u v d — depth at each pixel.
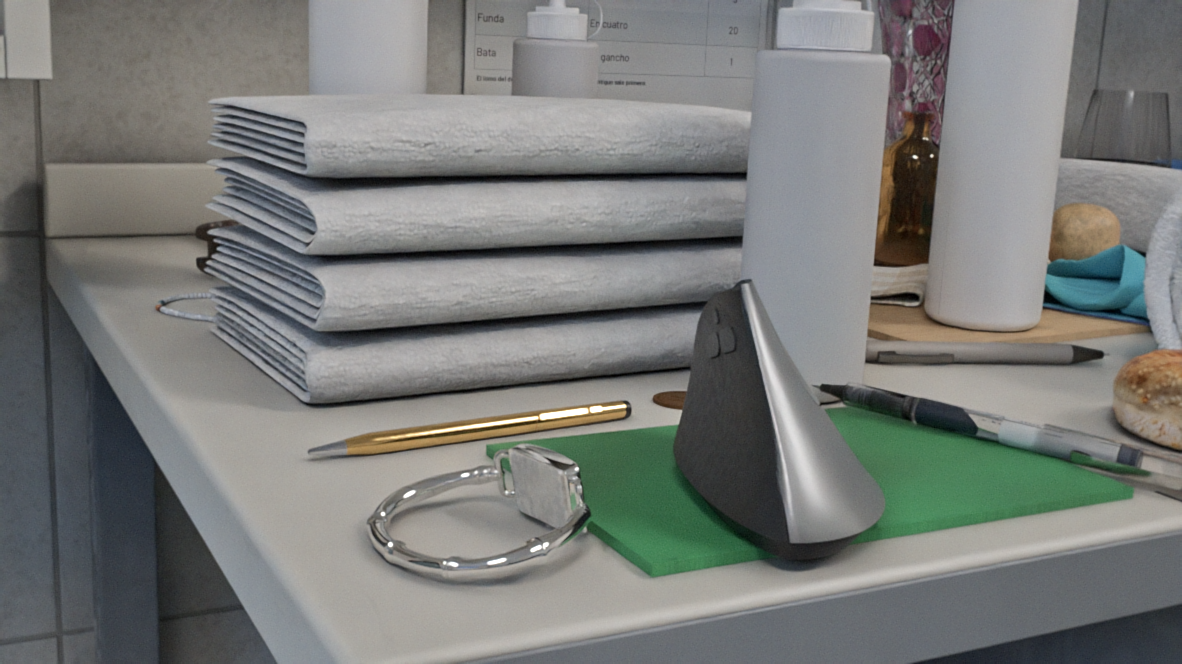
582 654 0.341
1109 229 0.912
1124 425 0.540
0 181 0.911
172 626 1.031
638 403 0.558
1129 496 0.462
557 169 0.563
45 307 0.942
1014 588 0.410
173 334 0.645
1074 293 0.783
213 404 0.528
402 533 0.401
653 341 0.597
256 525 0.403
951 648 0.403
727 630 0.362
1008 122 0.688
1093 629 0.490
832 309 0.554
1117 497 0.460
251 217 0.593
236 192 0.615
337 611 0.345
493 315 0.555
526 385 0.579
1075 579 0.422
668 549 0.387
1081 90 1.352
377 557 0.382
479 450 0.485
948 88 0.713
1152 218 0.963
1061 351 0.659
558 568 0.380
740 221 0.611
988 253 0.703
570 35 0.853
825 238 0.547
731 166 0.606
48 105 0.915
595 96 0.871
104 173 0.913
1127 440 0.535
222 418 0.510
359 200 0.517
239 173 0.601
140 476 0.923
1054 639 0.481
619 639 0.346
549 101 0.596
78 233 0.914
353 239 0.514
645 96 1.121
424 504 0.427
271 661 1.075
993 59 0.685
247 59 0.969
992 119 0.690
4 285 0.926
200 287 0.763
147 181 0.927
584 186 0.570
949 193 0.712
